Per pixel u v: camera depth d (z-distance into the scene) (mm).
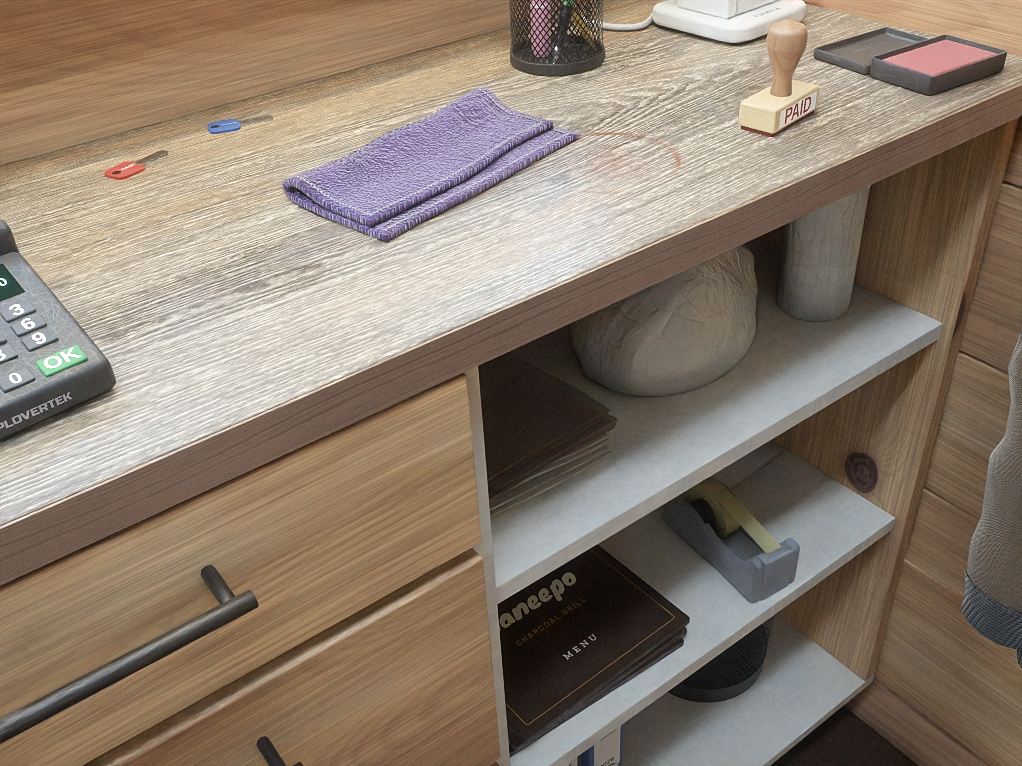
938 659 1175
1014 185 878
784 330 960
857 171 690
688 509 1063
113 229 644
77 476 446
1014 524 804
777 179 656
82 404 490
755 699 1247
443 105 795
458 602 642
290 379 499
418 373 527
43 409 471
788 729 1211
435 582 622
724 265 863
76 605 466
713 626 997
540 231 613
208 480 476
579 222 620
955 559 1094
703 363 854
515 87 820
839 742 1305
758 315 984
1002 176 869
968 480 1038
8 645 453
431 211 632
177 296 571
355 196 641
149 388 498
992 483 814
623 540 1099
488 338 547
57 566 451
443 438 565
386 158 680
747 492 1151
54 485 442
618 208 633
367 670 618
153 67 773
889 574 1149
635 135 727
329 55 856
